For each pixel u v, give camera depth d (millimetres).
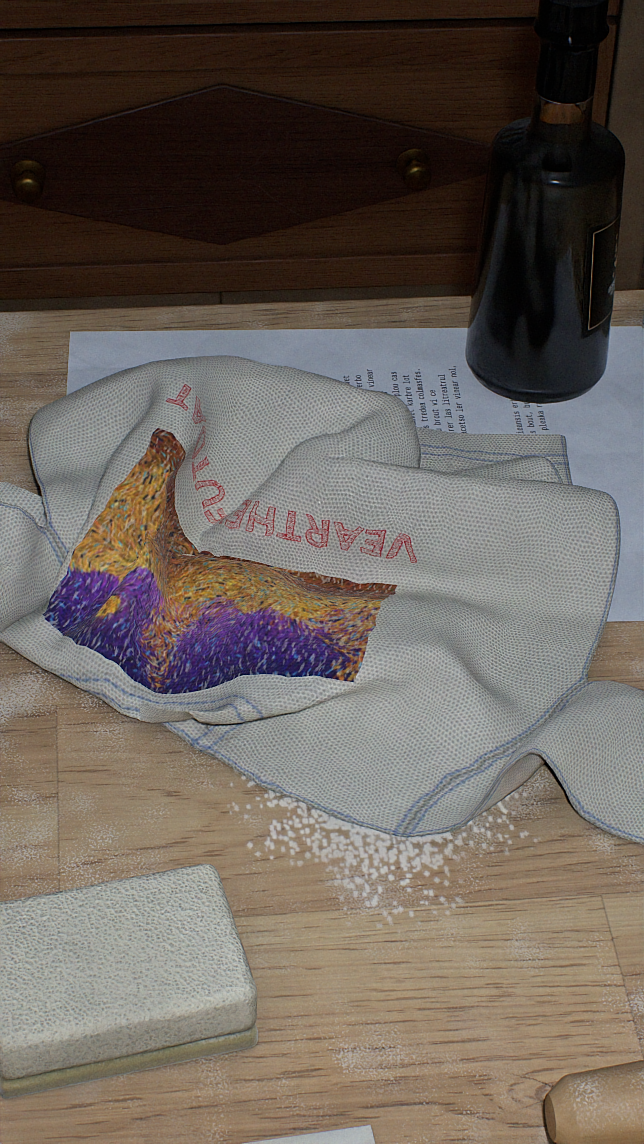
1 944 705
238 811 793
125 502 857
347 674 809
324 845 781
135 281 2387
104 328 1028
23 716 828
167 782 804
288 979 735
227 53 2223
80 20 2183
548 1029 722
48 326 1029
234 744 815
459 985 735
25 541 839
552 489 881
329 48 2231
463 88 2284
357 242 2393
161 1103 695
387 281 2420
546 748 776
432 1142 687
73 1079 695
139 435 873
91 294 2392
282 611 838
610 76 2285
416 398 991
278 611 838
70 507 871
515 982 736
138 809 793
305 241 2385
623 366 1015
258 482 910
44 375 998
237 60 2229
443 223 2388
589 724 795
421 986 734
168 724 823
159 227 2349
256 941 747
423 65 2262
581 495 884
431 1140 687
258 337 1025
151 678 835
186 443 874
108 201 2322
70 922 713
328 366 1009
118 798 797
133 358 1010
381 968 739
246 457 911
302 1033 718
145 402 903
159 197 2325
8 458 950
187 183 2317
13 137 2268
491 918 758
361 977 736
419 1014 725
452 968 740
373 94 2278
